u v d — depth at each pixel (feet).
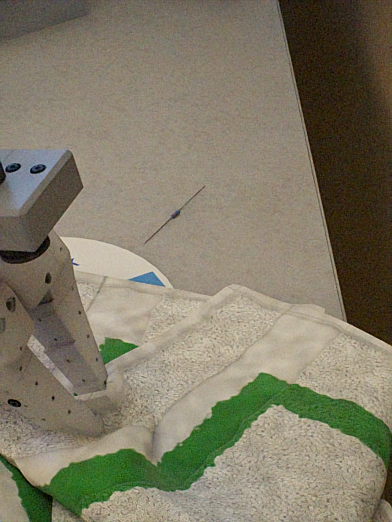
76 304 1.597
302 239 2.140
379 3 2.668
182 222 2.162
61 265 1.561
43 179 1.247
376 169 2.701
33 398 1.510
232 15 2.742
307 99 3.655
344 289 3.072
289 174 2.287
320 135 3.427
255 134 2.383
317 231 2.160
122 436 1.564
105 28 2.672
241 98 2.480
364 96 2.829
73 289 1.596
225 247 2.114
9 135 2.344
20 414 1.633
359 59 2.886
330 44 3.269
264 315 1.920
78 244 2.095
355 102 2.934
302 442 1.644
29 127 2.367
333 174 3.226
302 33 3.750
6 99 2.439
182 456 1.640
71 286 1.592
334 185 3.211
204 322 1.903
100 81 2.505
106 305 1.944
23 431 1.620
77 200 2.197
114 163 2.288
